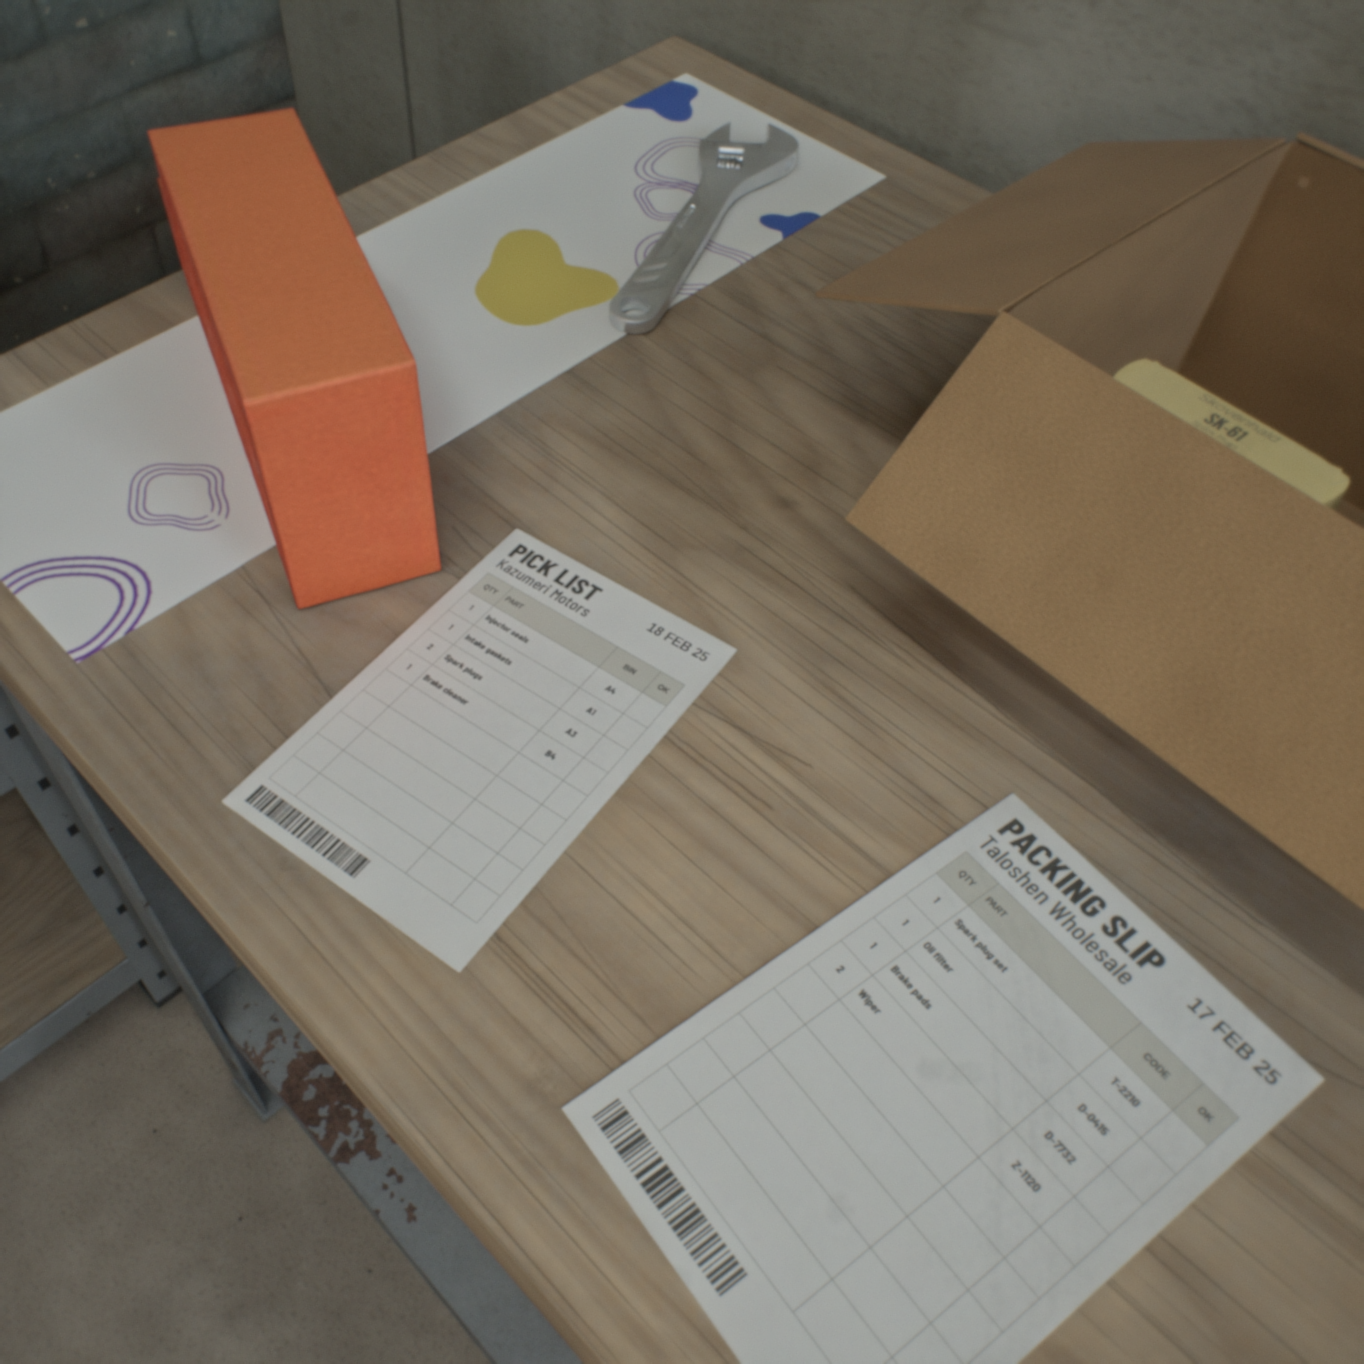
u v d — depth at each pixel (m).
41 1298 1.214
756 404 0.646
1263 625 0.411
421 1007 0.451
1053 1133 0.425
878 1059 0.439
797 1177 0.415
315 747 0.516
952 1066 0.438
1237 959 0.464
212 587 0.569
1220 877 0.484
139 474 0.611
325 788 0.504
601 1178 0.416
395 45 1.187
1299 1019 0.450
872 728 0.525
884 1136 0.424
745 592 0.569
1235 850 0.491
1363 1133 0.427
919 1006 0.451
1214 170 0.530
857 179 0.768
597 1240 0.405
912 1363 0.383
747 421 0.638
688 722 0.526
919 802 0.503
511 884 0.479
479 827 0.494
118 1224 1.254
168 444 0.624
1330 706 0.400
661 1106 0.429
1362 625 0.397
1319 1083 0.436
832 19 0.824
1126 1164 0.419
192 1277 1.226
